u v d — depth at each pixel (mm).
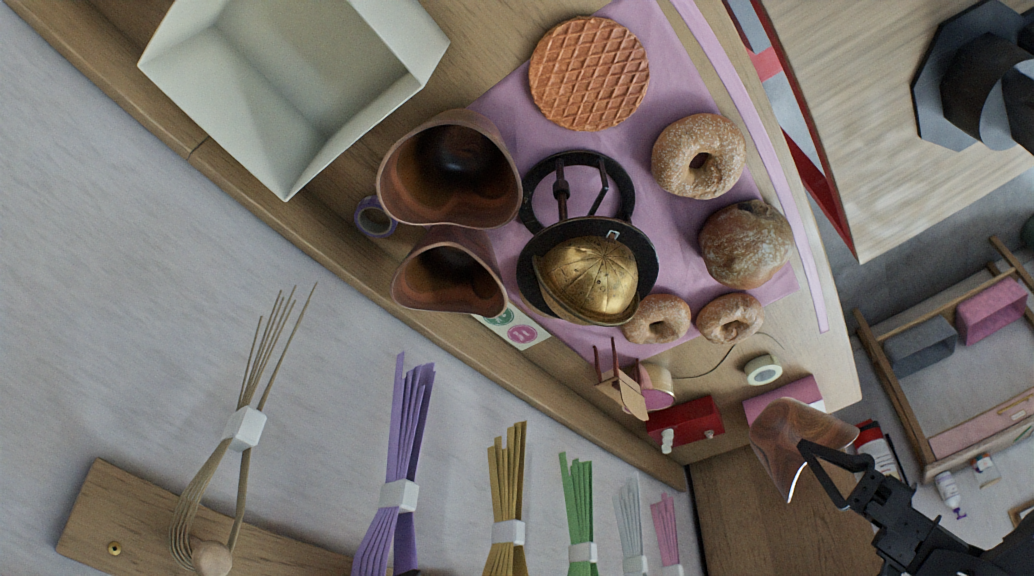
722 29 315
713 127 352
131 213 270
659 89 354
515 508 384
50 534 149
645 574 504
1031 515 228
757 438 417
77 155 242
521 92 358
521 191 323
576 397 678
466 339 528
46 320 194
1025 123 330
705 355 619
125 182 273
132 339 241
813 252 480
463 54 334
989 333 1560
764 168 404
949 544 248
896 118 461
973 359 1586
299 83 342
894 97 442
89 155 251
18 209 195
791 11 388
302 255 402
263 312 341
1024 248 1609
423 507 381
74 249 224
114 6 271
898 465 1520
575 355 615
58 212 220
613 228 329
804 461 371
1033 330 1428
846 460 330
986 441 1210
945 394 1606
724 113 366
